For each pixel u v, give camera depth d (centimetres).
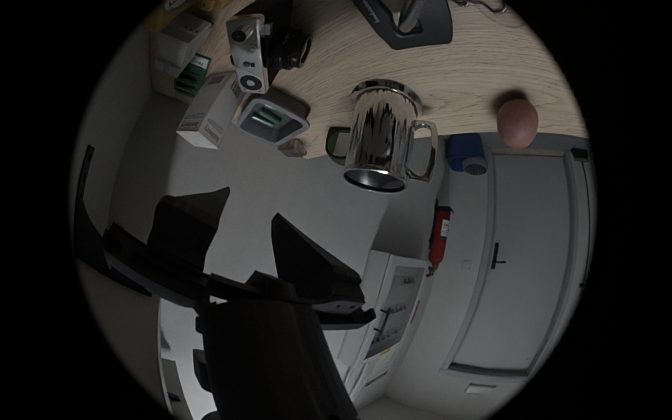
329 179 65.6
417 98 21.7
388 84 20.7
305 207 59.7
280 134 38.3
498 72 10.8
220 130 25.3
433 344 120.7
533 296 71.8
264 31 10.3
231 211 44.9
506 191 123.1
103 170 14.1
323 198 64.2
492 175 128.5
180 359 27.7
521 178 110.9
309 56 19.3
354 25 13.3
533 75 6.9
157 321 12.4
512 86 11.1
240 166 46.0
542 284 67.9
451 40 9.8
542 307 57.6
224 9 9.8
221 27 12.8
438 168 138.6
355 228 74.6
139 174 26.9
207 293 6.4
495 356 73.4
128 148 23.4
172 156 33.3
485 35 7.4
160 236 5.5
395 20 11.3
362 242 77.7
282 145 45.0
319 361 5.1
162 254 5.4
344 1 10.1
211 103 21.1
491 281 113.4
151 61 14.1
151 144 28.5
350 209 72.5
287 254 13.3
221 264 42.7
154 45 10.5
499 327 87.4
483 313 106.9
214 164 41.2
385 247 88.9
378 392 113.2
